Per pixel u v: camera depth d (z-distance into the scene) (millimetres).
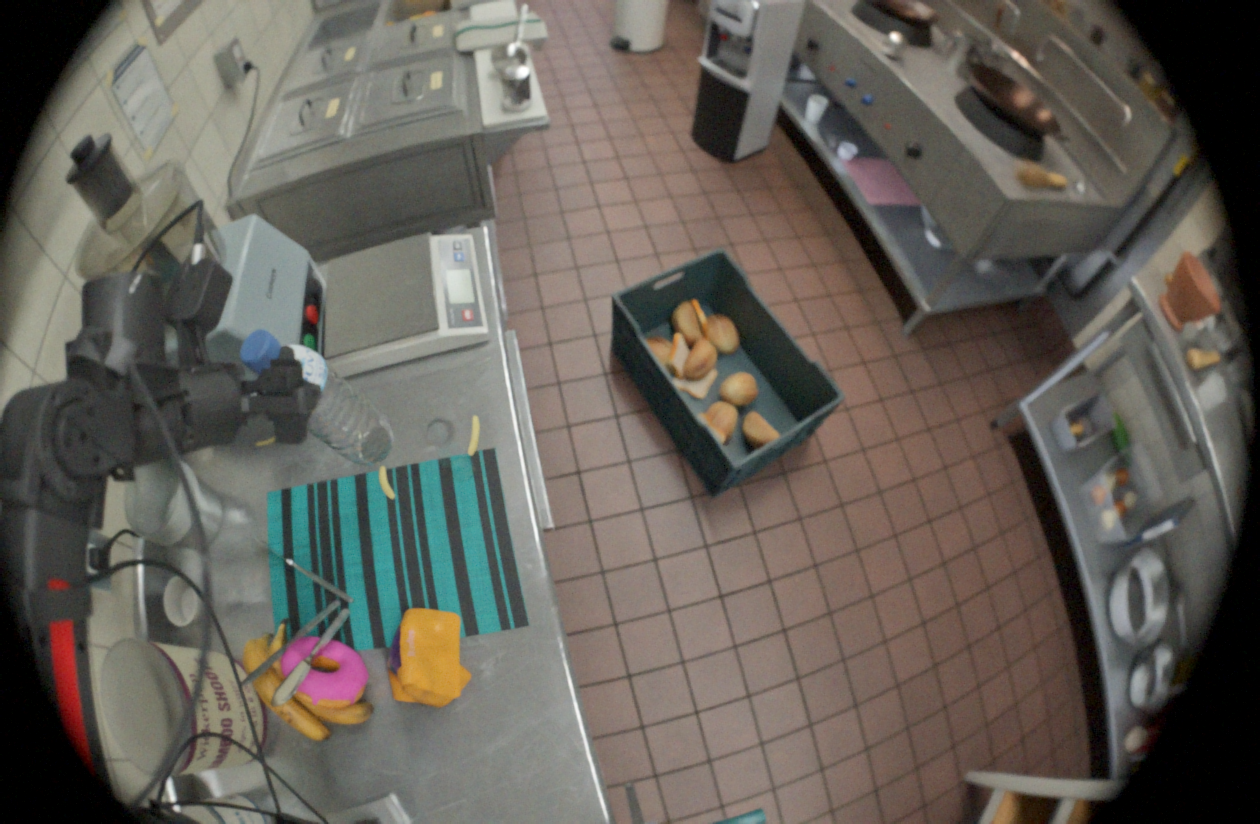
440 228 1185
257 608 543
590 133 2316
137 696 324
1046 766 1087
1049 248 1406
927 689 1281
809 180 2230
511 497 629
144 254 273
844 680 1311
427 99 1024
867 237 2081
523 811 461
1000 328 1907
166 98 623
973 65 1298
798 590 1437
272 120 1022
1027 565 1446
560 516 1524
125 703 316
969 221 1303
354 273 709
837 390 1410
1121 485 1314
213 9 722
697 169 2216
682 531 1514
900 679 1302
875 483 1588
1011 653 1308
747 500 1559
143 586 483
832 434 1663
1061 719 1165
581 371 1739
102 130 453
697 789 1175
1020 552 1469
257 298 565
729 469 1349
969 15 1581
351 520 603
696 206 2104
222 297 293
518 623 560
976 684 1272
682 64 2679
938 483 1589
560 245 1981
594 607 1410
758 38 1643
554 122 2356
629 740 1241
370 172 981
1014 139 1230
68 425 151
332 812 434
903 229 1848
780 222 2087
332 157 951
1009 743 1158
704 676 1326
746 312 1659
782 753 1218
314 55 1188
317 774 455
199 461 625
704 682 1318
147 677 336
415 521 607
